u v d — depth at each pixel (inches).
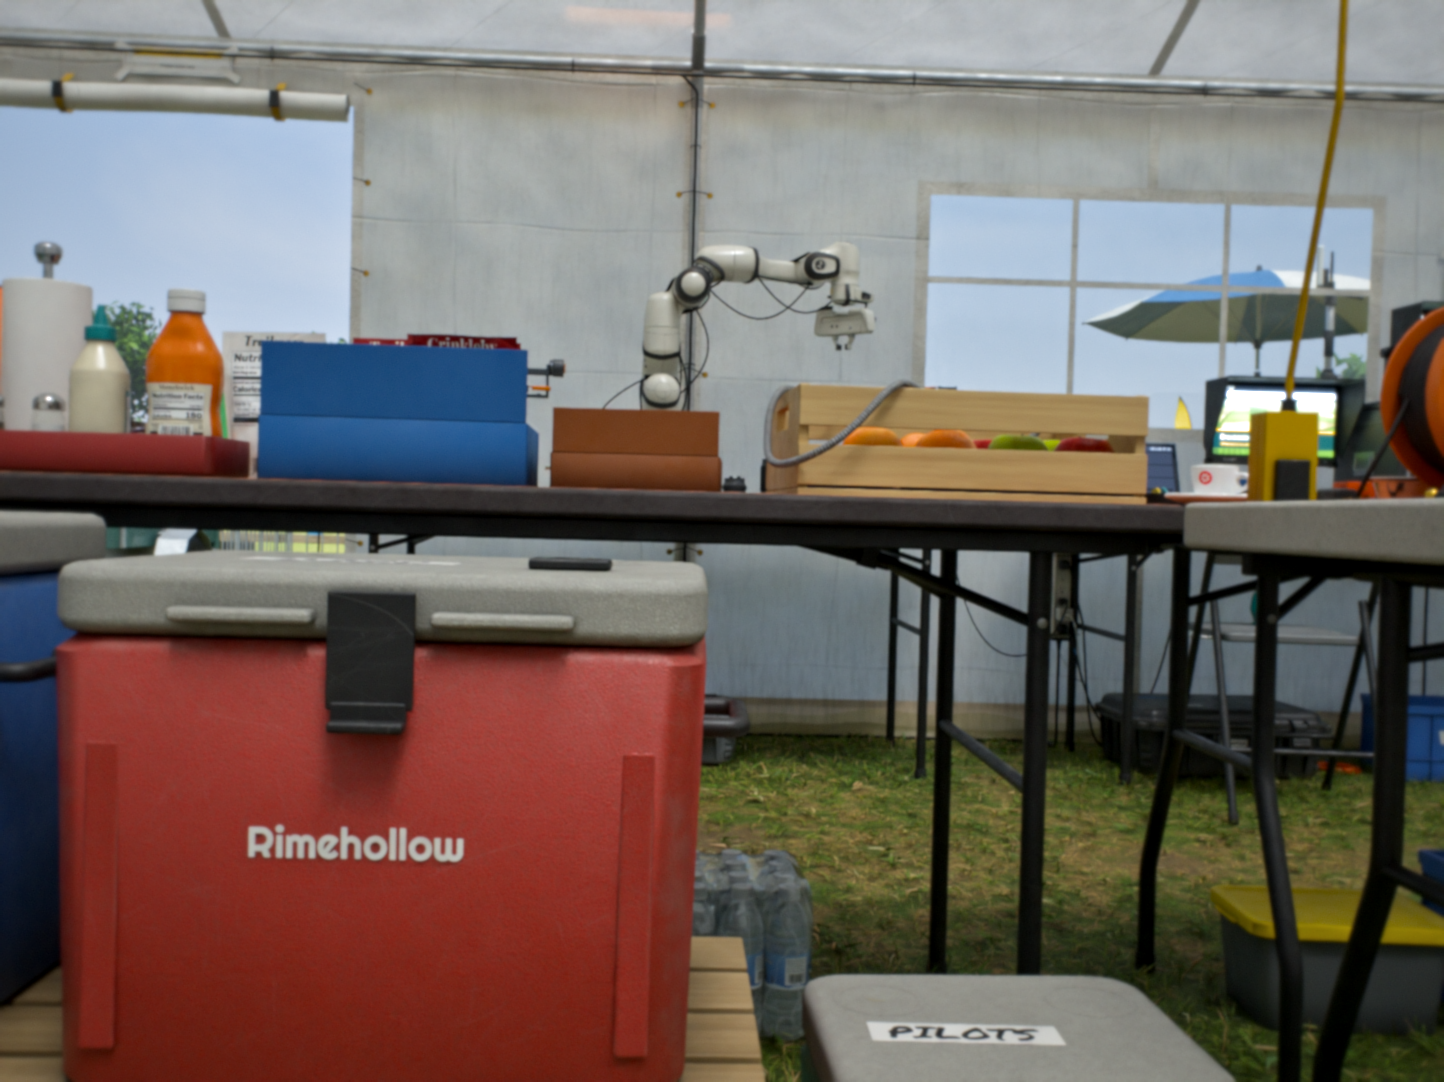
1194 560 181.52
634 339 178.38
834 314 166.68
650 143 177.72
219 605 37.80
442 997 38.37
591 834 38.23
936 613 180.41
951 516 59.58
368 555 49.62
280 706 37.92
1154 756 155.94
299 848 38.06
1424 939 77.57
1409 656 51.32
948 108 179.22
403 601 37.37
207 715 37.90
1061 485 62.12
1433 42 175.08
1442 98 181.12
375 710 37.34
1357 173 181.14
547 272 177.80
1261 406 171.99
